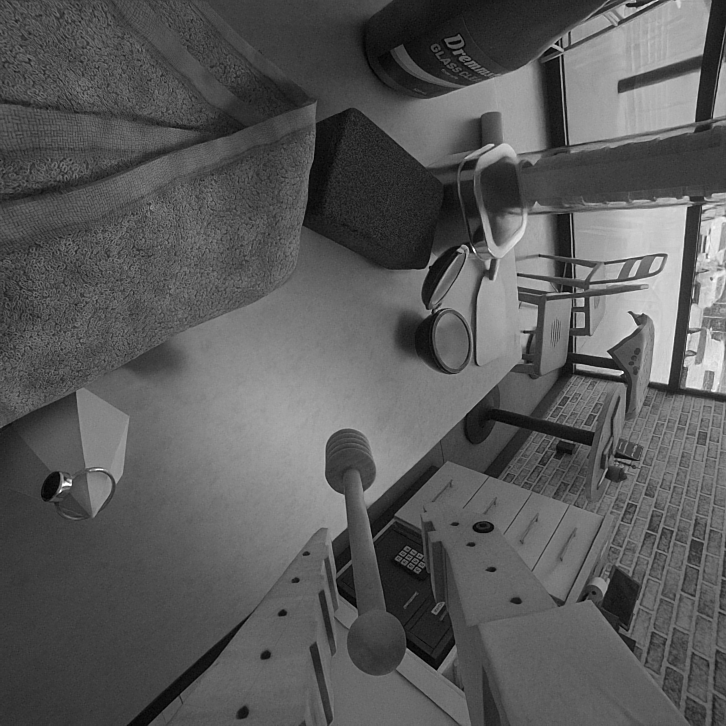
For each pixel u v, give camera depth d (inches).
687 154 11.00
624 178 12.51
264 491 9.04
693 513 72.42
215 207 5.81
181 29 5.08
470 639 2.18
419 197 9.46
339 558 63.44
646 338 85.31
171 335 6.25
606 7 67.39
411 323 11.96
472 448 91.88
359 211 8.16
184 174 5.16
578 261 95.95
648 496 79.12
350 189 7.89
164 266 5.29
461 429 86.53
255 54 6.14
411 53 8.28
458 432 85.78
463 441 88.11
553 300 68.81
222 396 7.95
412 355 12.23
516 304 17.07
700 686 49.02
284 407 9.11
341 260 9.64
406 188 9.08
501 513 61.32
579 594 45.30
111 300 4.93
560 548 52.74
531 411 116.24
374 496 11.99
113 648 6.89
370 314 10.65
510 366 17.54
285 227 6.67
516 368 71.67
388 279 10.94
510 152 10.86
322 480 10.32
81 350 4.96
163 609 7.55
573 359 103.12
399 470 12.69
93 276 4.53
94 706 6.77
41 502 5.79
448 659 43.46
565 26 7.23
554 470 93.75
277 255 6.78
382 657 2.68
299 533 10.02
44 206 3.72
